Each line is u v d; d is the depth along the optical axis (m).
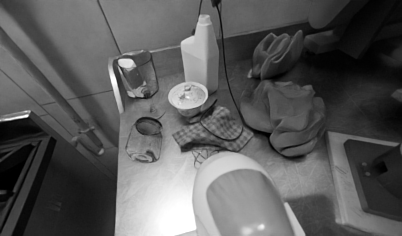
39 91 0.591
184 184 0.351
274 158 0.372
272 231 0.117
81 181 0.570
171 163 0.384
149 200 0.336
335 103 0.461
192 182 0.353
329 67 0.564
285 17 0.612
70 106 0.617
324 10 0.453
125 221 0.315
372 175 0.306
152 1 0.482
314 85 0.513
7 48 0.439
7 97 0.582
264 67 0.495
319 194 0.319
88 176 0.616
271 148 0.389
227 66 0.612
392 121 0.410
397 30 0.517
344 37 0.493
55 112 0.666
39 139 0.476
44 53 0.512
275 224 0.120
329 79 0.525
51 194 0.449
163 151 0.406
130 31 0.524
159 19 0.519
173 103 0.419
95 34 0.507
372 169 0.313
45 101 0.623
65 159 0.519
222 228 0.142
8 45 0.436
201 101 0.412
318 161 0.360
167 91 0.547
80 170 0.579
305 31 0.606
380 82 0.499
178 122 0.460
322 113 0.370
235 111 0.470
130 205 0.332
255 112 0.416
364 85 0.496
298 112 0.359
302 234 0.282
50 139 0.477
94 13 0.471
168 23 0.533
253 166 0.186
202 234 0.196
